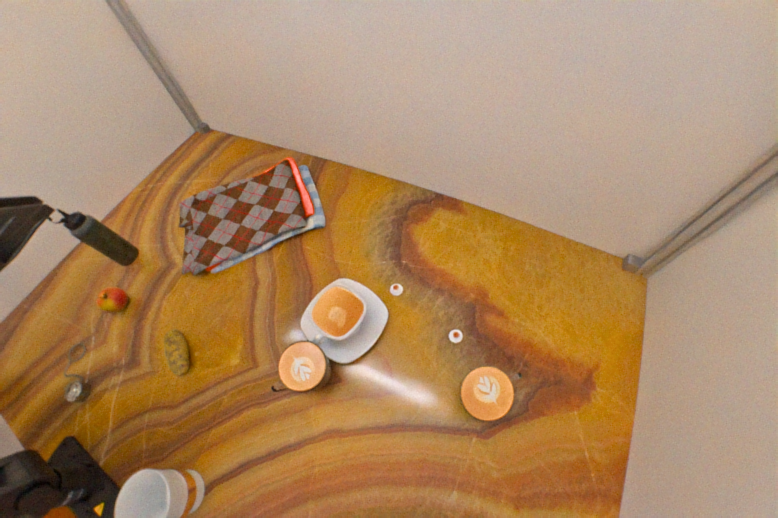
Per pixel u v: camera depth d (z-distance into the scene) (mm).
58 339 581
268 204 704
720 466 271
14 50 494
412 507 411
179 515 371
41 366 549
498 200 651
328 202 729
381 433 470
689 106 331
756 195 343
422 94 517
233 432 477
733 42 263
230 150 872
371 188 743
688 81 311
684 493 298
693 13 262
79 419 491
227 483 435
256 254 664
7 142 533
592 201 529
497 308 569
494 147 542
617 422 446
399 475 435
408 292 599
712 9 252
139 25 656
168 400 507
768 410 247
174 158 882
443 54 437
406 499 417
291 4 463
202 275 647
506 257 624
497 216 678
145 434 476
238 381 523
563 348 519
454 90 482
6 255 260
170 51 696
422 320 568
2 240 256
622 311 544
